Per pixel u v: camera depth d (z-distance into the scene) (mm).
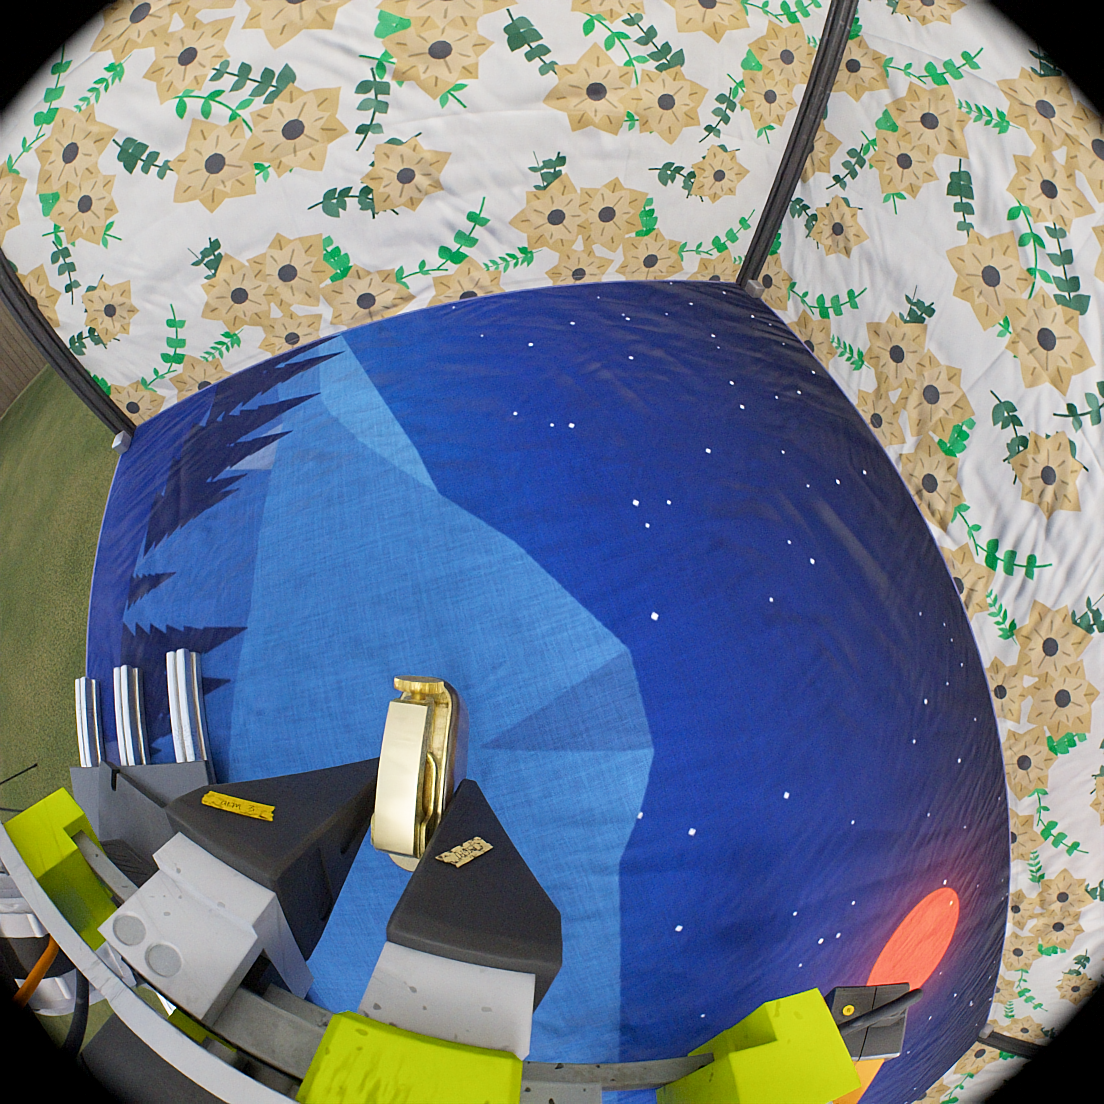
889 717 213
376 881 166
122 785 131
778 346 368
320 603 232
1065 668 129
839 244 265
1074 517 120
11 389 1436
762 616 243
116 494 256
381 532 254
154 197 120
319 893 51
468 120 191
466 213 276
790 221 307
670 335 354
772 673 228
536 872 177
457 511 263
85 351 179
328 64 104
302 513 257
